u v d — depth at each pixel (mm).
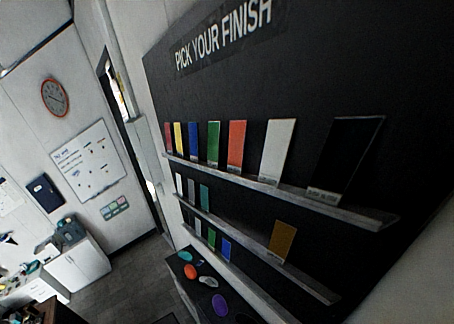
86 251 3235
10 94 2122
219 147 762
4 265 3423
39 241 3315
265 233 759
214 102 667
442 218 328
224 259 1228
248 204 769
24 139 2398
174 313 2452
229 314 1319
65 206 3058
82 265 3399
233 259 1155
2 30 1846
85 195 3023
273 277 858
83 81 2214
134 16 889
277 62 430
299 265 674
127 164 2912
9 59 1970
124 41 1108
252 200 735
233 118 624
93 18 1384
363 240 445
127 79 1318
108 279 3563
